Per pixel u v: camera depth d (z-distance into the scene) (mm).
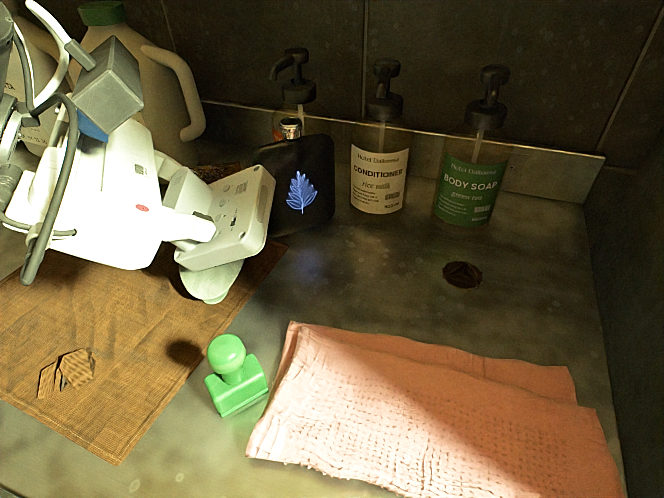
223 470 292
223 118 633
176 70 485
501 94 484
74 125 208
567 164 494
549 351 360
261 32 538
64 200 224
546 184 520
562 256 450
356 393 324
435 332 378
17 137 285
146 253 254
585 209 539
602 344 364
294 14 508
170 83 512
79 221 229
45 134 585
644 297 398
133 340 376
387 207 477
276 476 288
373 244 472
